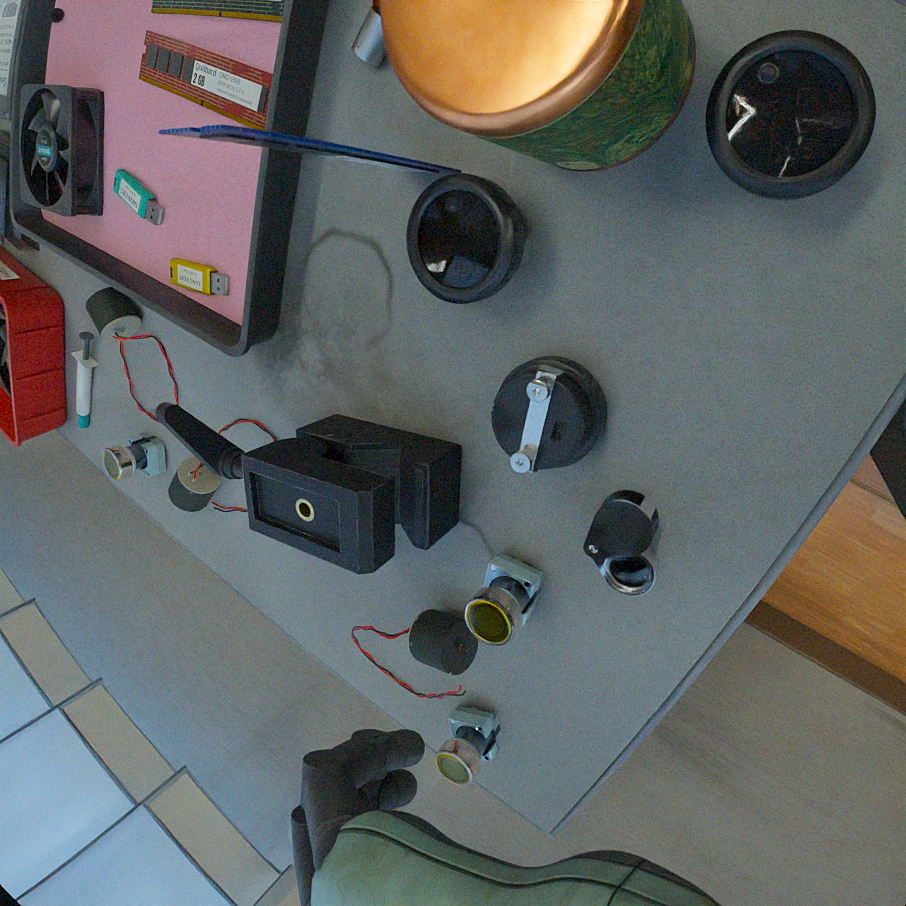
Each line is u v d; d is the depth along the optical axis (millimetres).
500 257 219
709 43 187
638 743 299
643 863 129
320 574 391
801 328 202
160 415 277
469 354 278
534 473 280
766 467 224
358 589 376
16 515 644
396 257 282
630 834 546
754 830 582
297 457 277
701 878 519
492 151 241
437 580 336
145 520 713
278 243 302
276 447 288
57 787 366
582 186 227
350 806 181
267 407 366
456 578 328
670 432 240
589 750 317
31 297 439
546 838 520
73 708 410
